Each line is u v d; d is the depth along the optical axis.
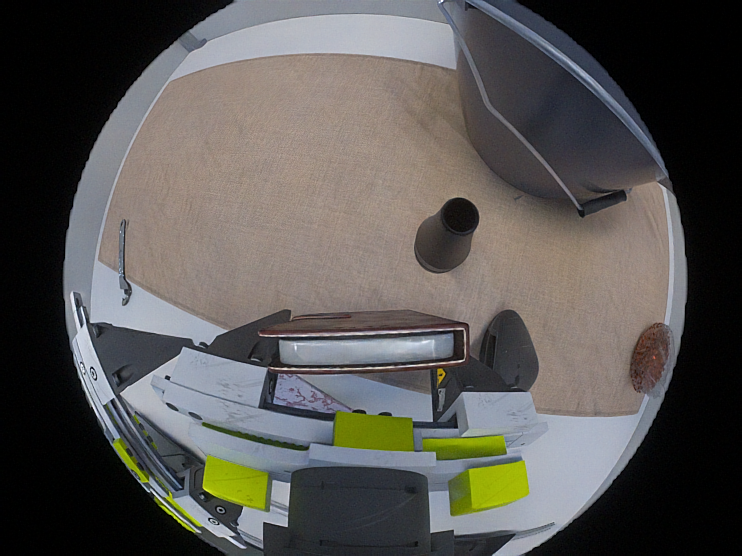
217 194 0.388
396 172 0.364
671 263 0.307
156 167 0.409
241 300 0.375
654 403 0.258
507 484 0.092
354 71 0.380
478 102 0.224
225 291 0.378
